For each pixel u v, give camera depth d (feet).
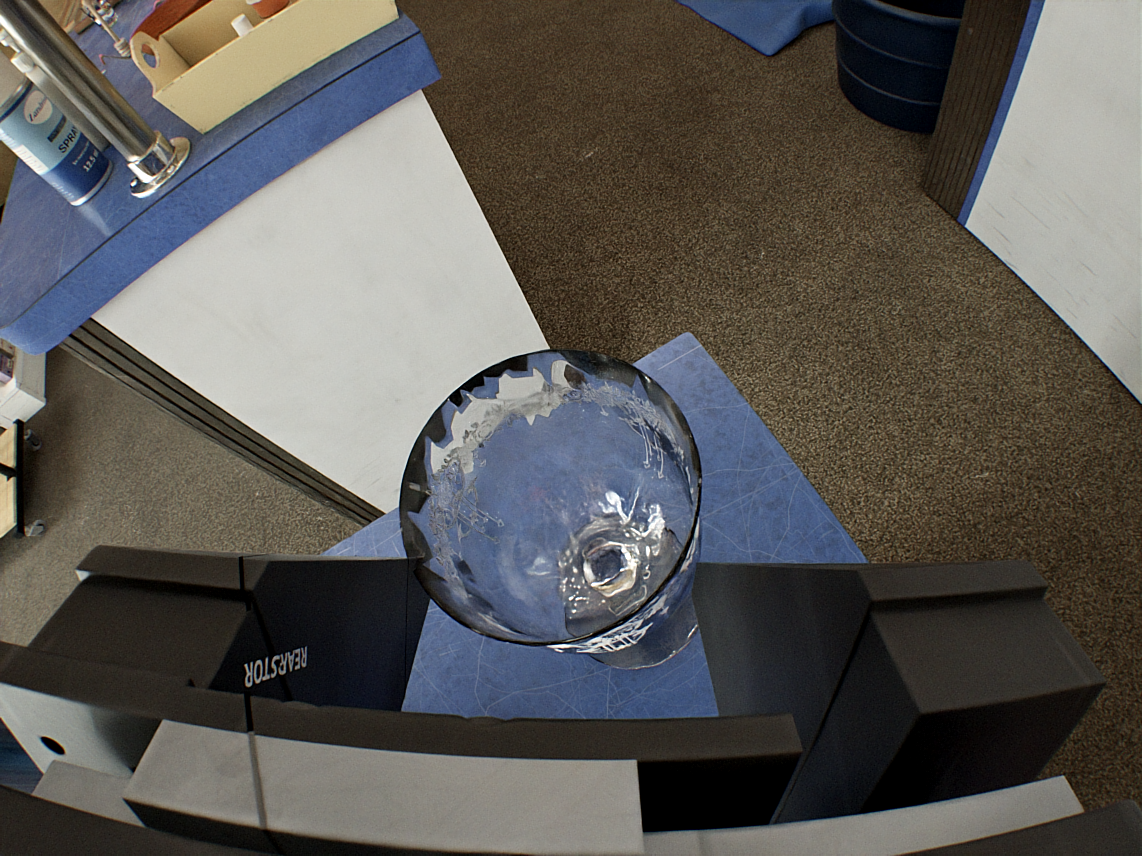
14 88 1.463
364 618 0.335
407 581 0.433
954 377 3.909
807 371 4.190
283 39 1.658
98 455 5.536
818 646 0.250
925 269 4.294
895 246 4.433
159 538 4.903
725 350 4.403
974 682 0.176
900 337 4.125
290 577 0.239
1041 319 3.905
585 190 5.366
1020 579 0.210
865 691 0.206
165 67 1.738
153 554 0.218
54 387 6.229
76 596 0.201
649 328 4.622
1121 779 2.618
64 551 5.141
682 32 6.105
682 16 6.242
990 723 0.173
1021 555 3.335
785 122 5.214
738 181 5.031
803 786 0.251
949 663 0.185
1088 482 3.380
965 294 4.133
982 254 4.230
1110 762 2.681
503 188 5.615
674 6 6.363
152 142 1.673
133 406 5.679
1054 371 3.732
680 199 5.082
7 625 4.962
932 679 0.179
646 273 4.838
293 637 0.239
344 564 0.305
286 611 0.234
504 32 6.846
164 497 5.076
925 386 3.937
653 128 5.525
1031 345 3.851
